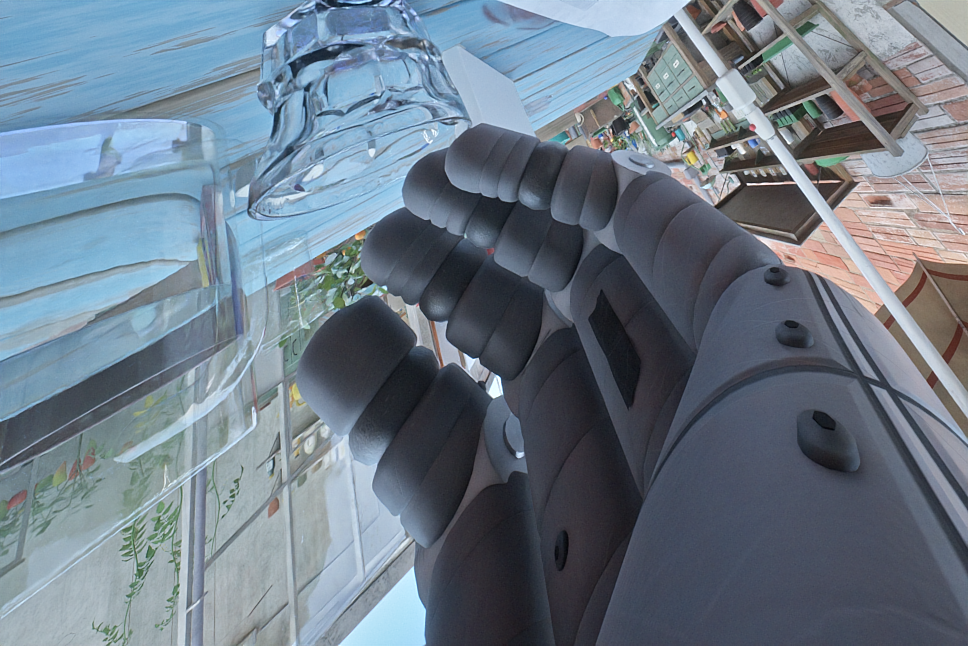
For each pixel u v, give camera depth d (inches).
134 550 99.29
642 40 22.41
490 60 11.90
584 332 2.00
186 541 67.04
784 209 88.96
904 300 53.29
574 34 14.49
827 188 85.91
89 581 99.17
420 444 2.05
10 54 4.18
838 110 63.45
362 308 2.43
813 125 83.85
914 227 72.05
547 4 10.89
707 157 155.87
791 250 121.03
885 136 53.77
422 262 2.50
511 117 11.47
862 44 65.03
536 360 2.27
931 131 60.87
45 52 4.36
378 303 2.54
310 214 13.88
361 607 105.71
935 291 53.56
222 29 5.46
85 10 4.25
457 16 8.75
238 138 7.74
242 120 7.35
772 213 90.99
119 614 97.51
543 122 25.51
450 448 2.08
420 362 2.35
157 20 4.81
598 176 2.21
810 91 68.58
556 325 2.44
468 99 9.00
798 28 67.98
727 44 100.24
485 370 216.77
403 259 2.47
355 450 2.03
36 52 4.31
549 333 2.42
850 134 68.73
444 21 8.61
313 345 2.22
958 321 47.71
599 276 2.18
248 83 6.64
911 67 59.71
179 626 62.31
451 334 2.36
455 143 2.27
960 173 59.28
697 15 112.20
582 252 2.45
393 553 112.32
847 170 82.60
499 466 2.06
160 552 103.98
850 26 66.92
